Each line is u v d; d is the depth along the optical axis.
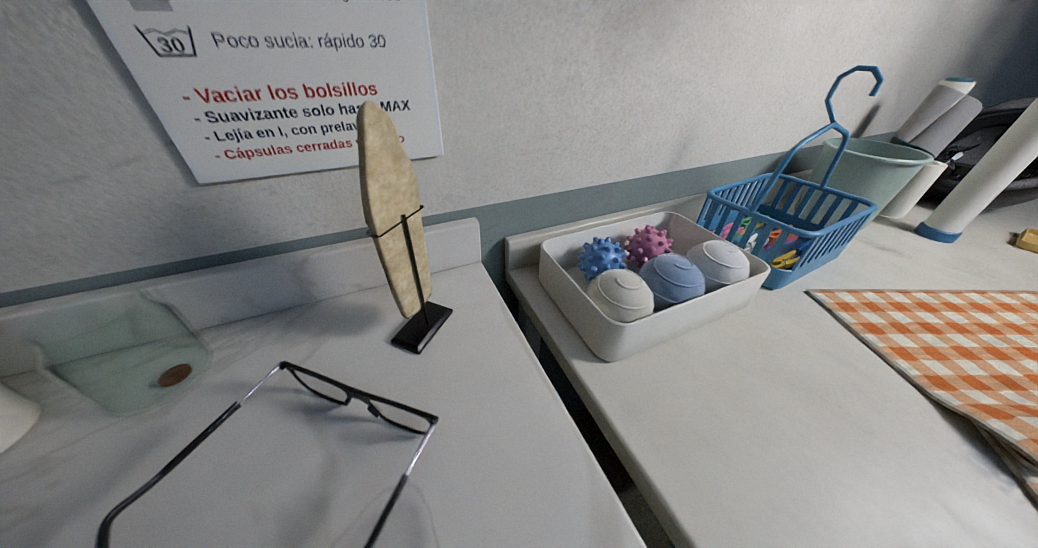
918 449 0.254
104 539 0.156
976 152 0.652
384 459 0.217
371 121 0.195
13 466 0.211
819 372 0.312
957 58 0.663
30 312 0.248
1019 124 0.432
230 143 0.252
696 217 0.556
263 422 0.237
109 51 0.206
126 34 0.202
